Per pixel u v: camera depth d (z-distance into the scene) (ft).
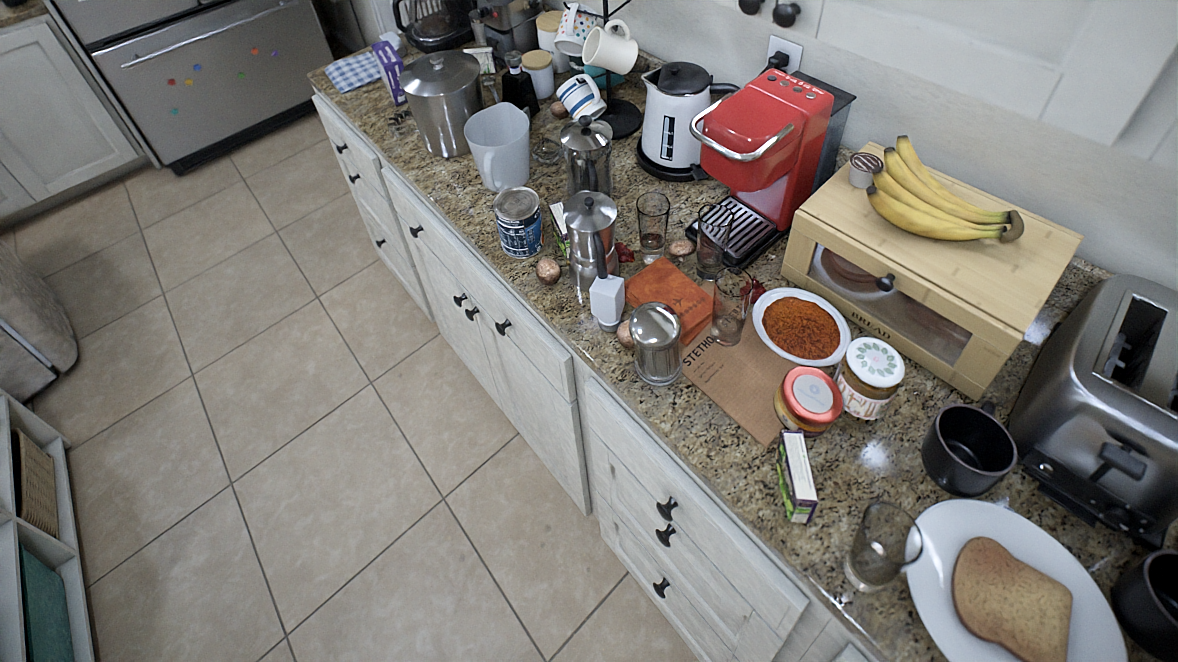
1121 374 2.554
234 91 9.360
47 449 5.988
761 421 2.880
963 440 2.695
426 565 5.087
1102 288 2.607
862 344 2.729
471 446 5.826
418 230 4.677
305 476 5.753
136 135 9.292
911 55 2.146
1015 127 3.016
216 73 9.067
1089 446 2.300
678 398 3.021
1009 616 2.200
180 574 5.208
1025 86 1.905
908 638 2.233
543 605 4.797
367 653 4.666
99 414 6.464
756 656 3.176
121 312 7.524
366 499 5.541
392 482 5.635
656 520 3.486
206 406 6.418
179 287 7.755
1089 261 3.035
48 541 4.974
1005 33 1.901
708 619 3.554
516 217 3.619
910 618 2.276
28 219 9.091
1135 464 2.138
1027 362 2.996
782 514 2.583
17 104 8.157
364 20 10.695
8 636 4.082
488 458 5.726
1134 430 2.170
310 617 4.880
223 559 5.267
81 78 8.499
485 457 5.733
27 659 4.656
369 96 5.467
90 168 9.079
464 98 4.364
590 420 3.558
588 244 3.302
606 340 3.312
